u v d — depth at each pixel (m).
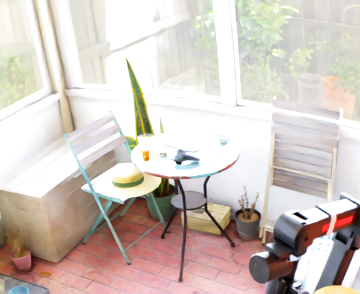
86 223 3.431
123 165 2.995
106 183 3.045
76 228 3.362
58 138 3.679
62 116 3.614
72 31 3.291
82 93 3.445
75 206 3.276
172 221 3.459
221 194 3.305
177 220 3.460
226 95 2.816
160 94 3.122
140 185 2.958
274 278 0.998
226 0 2.403
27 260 3.234
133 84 3.017
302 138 2.594
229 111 2.842
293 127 2.663
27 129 3.400
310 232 0.982
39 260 3.347
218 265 3.022
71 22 3.251
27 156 3.485
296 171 2.705
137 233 3.412
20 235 3.327
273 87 2.629
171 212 3.467
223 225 3.263
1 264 3.385
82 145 2.920
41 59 3.312
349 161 2.565
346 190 2.689
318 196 2.725
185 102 2.992
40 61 3.326
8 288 3.162
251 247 3.101
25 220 3.193
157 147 2.779
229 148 2.654
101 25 3.838
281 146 2.707
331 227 1.020
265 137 2.832
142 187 2.943
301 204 2.954
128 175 2.923
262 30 3.835
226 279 2.912
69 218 3.258
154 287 2.959
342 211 1.029
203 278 2.953
